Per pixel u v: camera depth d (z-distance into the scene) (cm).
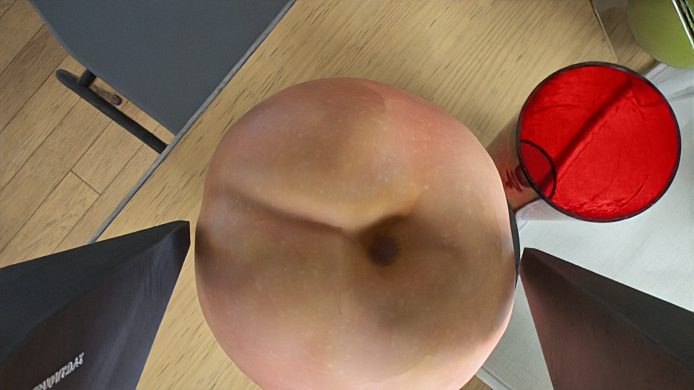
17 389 5.1
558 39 30.7
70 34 60.1
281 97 10.3
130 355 8.0
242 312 8.9
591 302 7.9
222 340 10.0
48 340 5.6
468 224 9.3
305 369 8.8
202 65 59.5
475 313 9.0
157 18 60.2
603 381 7.3
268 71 30.5
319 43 30.6
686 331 6.7
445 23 30.7
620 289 8.3
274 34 30.7
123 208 29.8
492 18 30.8
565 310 8.7
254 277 8.7
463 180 9.6
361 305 8.7
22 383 5.1
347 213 8.8
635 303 7.7
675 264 29.4
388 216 9.4
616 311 7.3
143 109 59.1
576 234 29.5
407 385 8.9
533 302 10.1
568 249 29.4
